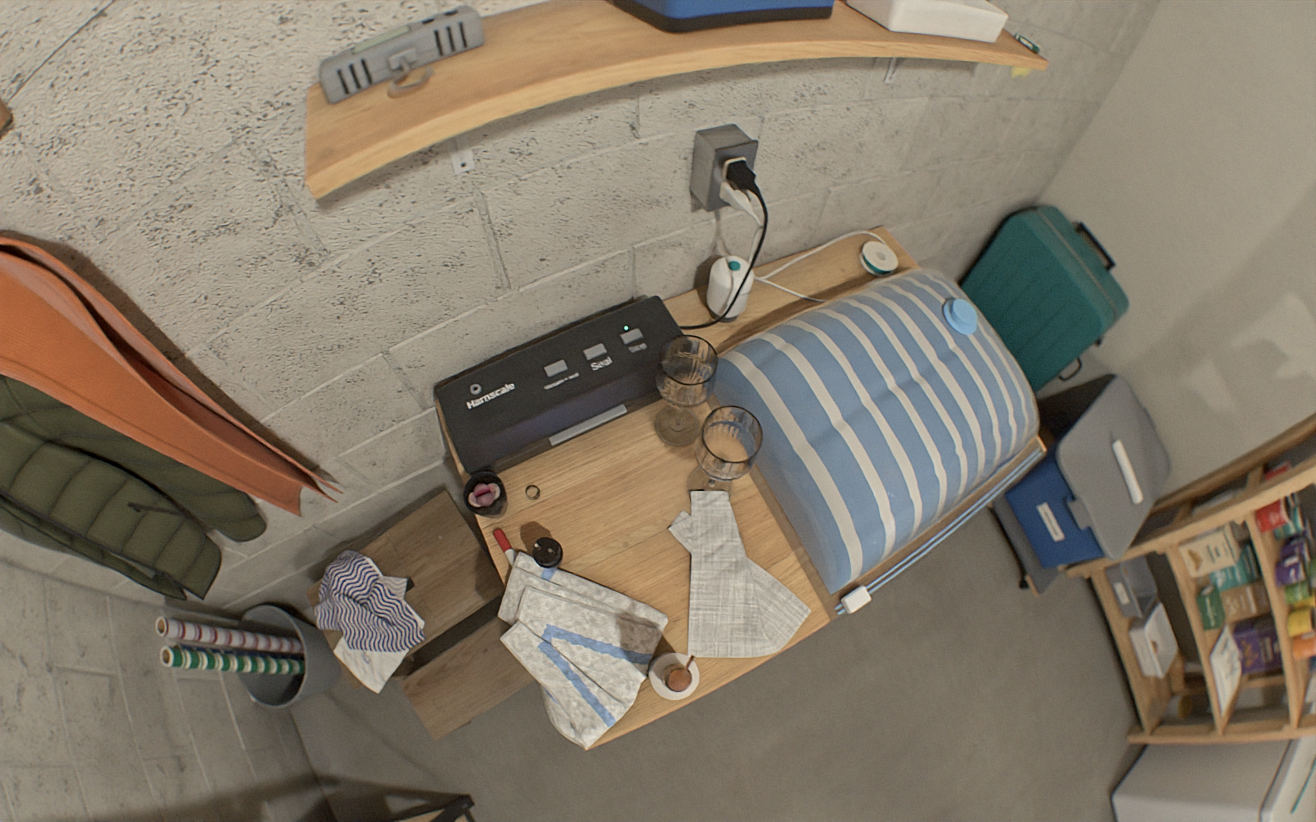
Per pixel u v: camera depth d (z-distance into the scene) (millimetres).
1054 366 1290
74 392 303
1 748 226
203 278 411
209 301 440
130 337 337
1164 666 1057
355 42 311
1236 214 592
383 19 305
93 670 565
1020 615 1396
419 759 1242
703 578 732
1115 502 1048
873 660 1370
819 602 724
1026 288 1281
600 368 770
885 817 1167
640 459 808
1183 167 703
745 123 624
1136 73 684
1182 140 661
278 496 744
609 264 782
